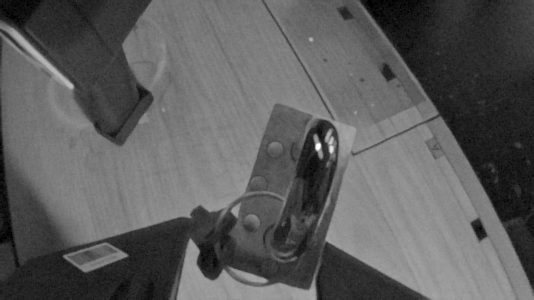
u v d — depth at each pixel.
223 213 0.087
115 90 0.307
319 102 0.354
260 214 0.094
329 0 0.400
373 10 1.374
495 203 1.055
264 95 0.362
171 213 0.328
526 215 1.025
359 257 0.298
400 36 1.318
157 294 0.062
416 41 1.304
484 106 1.181
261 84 0.367
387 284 0.087
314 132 0.066
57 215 0.337
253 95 0.363
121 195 0.339
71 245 0.324
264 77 0.370
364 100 0.350
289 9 0.400
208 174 0.338
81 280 0.059
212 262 0.085
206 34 0.398
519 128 1.136
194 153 0.347
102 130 0.342
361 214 0.311
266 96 0.361
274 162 0.097
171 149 0.351
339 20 0.388
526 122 1.141
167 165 0.345
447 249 0.291
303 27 0.388
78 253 0.068
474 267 0.282
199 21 0.406
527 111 1.156
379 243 0.300
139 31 0.411
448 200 0.306
